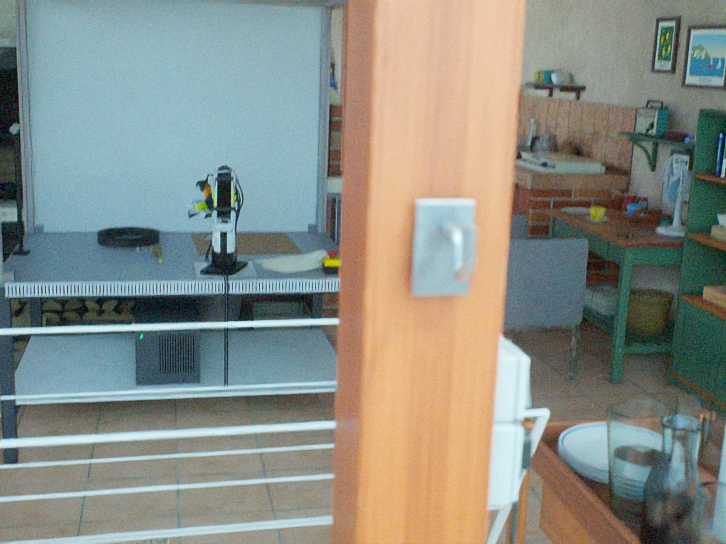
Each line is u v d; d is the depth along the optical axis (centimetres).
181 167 433.7
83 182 425.9
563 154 613.2
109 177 427.8
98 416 401.9
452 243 83.8
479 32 85.7
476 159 88.4
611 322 504.7
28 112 410.4
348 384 98.0
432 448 94.3
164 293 345.4
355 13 92.3
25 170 415.8
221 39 424.7
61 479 342.1
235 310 481.4
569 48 651.9
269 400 428.1
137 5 413.8
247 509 325.1
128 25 414.9
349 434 97.7
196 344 373.8
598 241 484.5
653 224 504.2
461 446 94.9
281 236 435.9
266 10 426.0
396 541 95.9
